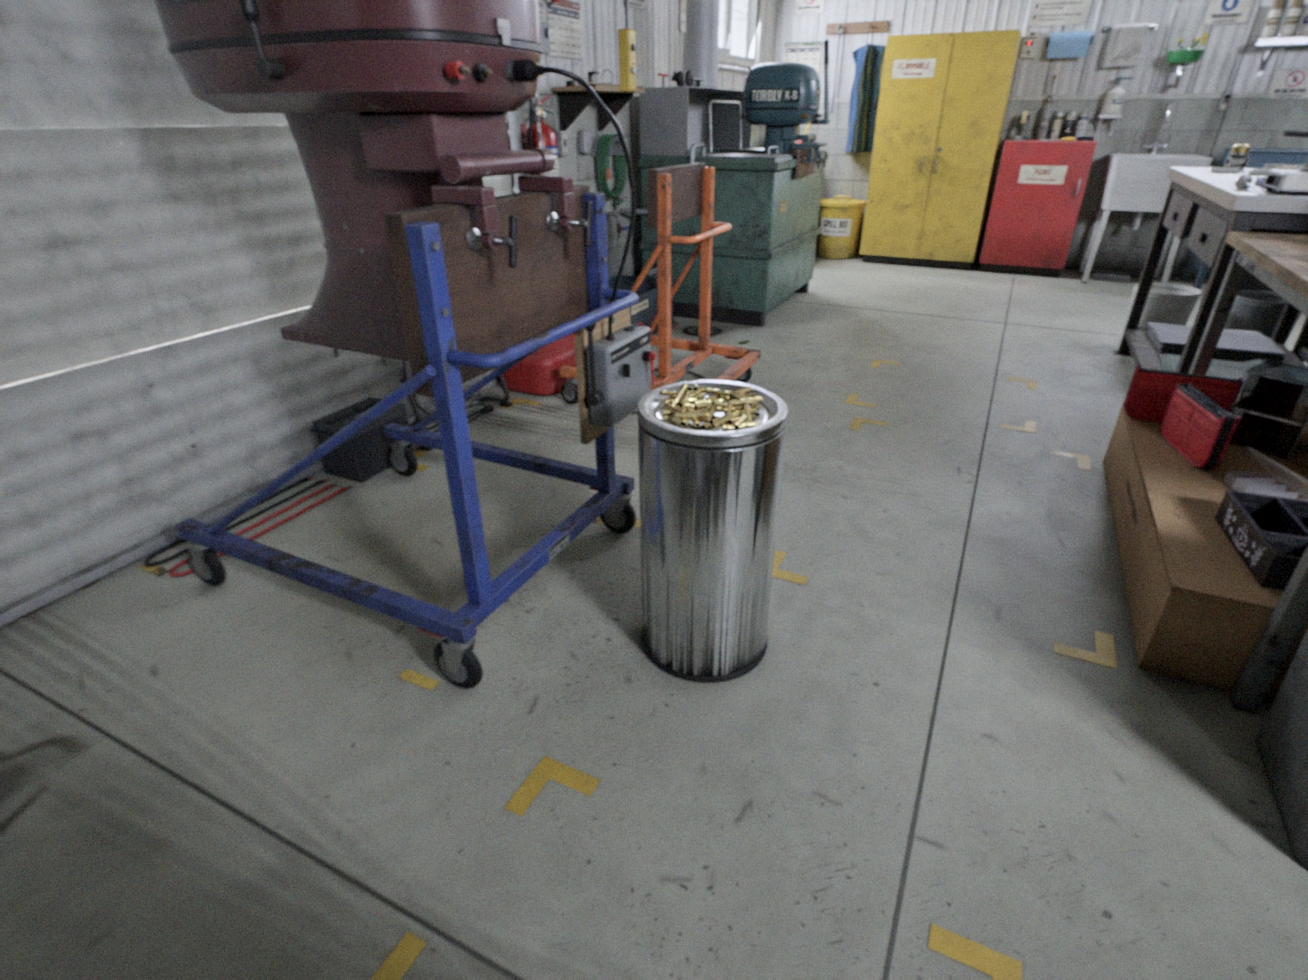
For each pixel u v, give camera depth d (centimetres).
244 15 112.3
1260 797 127.8
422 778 132.0
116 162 177.2
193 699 150.2
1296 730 124.0
